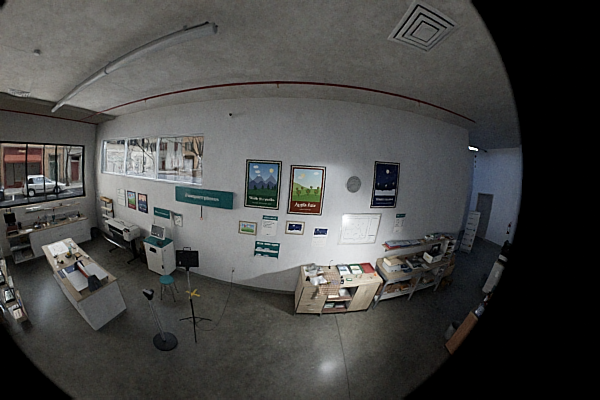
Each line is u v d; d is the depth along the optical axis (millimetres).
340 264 2670
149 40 1298
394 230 2360
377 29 815
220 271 3404
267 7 941
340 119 2703
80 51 1087
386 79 1528
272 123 3052
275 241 3072
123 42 1219
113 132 4297
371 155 2547
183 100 3337
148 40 1294
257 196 3145
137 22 988
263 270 3141
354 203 2655
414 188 2231
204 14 1038
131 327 1610
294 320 2183
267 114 3072
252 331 1997
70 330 865
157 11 915
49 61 950
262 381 971
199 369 1145
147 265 3643
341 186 2729
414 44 708
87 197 4405
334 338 1539
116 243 3632
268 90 2721
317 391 623
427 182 2106
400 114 2300
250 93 2920
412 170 2250
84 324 1169
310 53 1503
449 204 1815
